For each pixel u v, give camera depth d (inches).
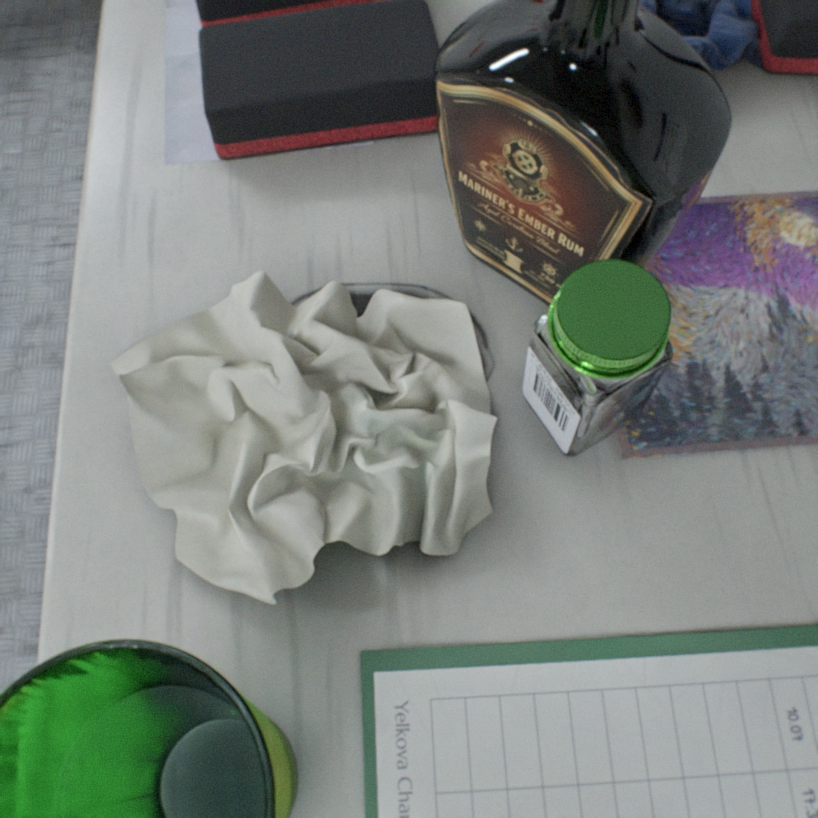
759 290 17.10
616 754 13.46
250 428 15.42
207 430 15.27
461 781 13.29
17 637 47.61
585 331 11.62
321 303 15.36
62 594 14.60
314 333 15.03
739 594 14.66
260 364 15.79
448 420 15.23
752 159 18.63
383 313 16.07
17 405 53.56
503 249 16.13
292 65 17.52
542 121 12.35
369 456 15.12
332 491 15.34
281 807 8.92
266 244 17.62
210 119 17.24
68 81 64.95
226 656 14.19
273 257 17.49
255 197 18.12
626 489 15.45
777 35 18.70
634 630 14.40
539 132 12.60
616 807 13.14
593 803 13.16
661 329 11.54
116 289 17.16
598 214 13.20
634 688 13.89
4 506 50.80
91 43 66.63
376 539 14.95
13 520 50.44
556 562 14.88
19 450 52.30
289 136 18.11
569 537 15.07
